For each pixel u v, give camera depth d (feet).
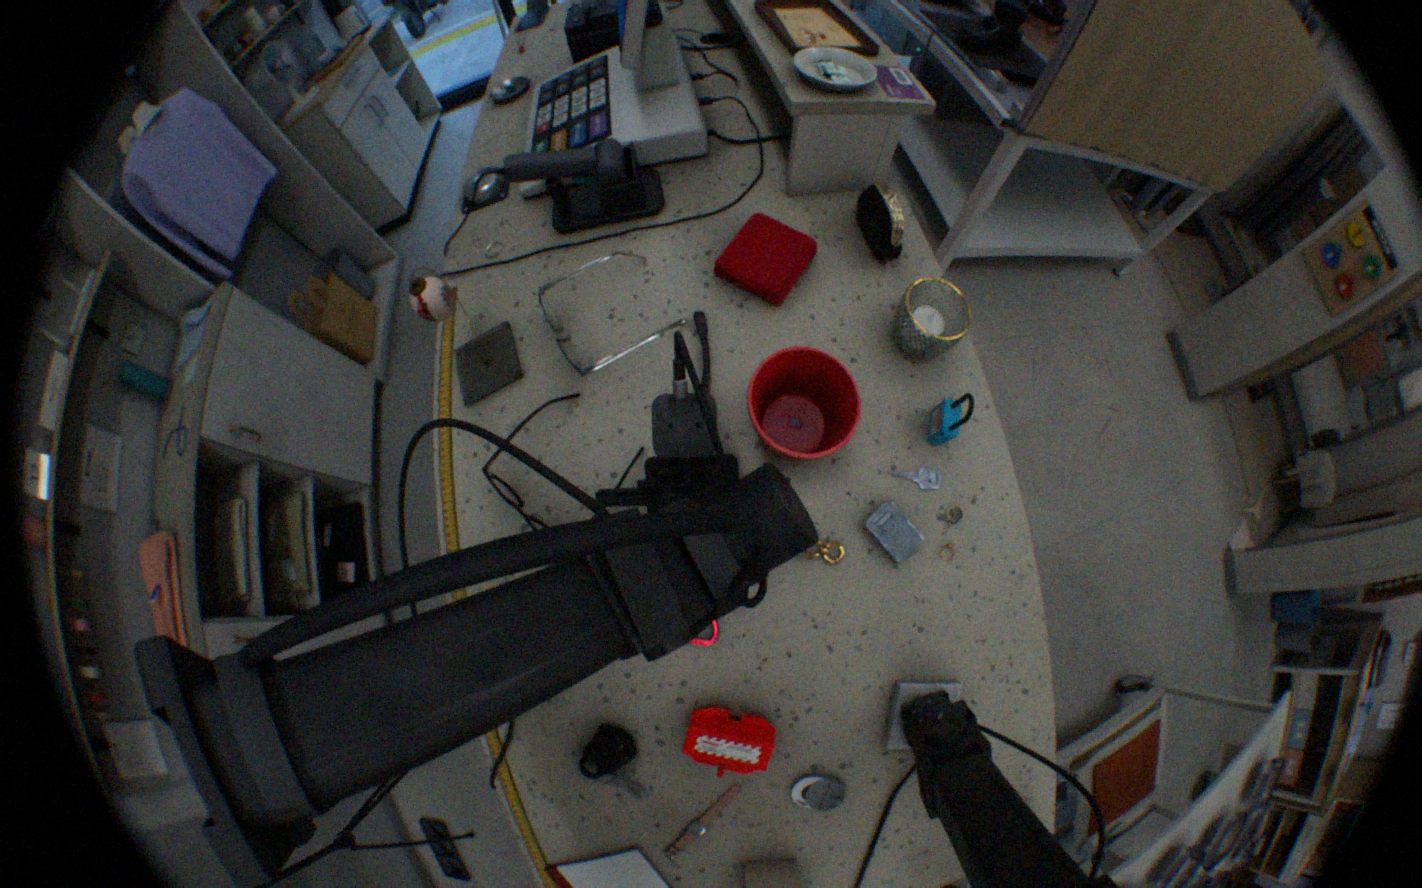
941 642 1.429
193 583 1.460
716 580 0.785
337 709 0.284
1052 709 1.331
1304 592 2.924
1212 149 2.117
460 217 1.920
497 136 2.085
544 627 0.528
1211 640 3.811
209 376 1.925
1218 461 4.500
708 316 1.735
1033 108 2.322
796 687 1.404
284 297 3.740
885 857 1.202
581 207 1.831
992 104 2.653
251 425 2.451
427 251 5.398
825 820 1.264
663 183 1.919
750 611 1.472
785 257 1.664
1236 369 3.670
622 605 0.615
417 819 3.444
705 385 1.584
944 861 1.175
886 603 1.470
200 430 1.809
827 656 1.430
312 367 3.396
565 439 1.621
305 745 0.231
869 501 1.558
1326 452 2.977
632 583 0.629
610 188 1.644
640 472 1.590
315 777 0.217
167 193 1.016
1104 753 2.977
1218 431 4.621
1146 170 2.804
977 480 1.570
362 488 4.174
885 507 1.508
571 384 1.673
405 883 2.682
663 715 1.381
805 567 1.506
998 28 2.436
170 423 1.698
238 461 2.400
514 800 1.265
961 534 1.523
